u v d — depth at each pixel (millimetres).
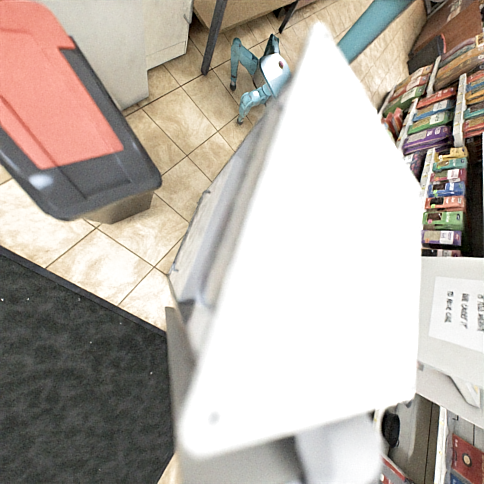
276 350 136
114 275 748
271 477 168
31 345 607
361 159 236
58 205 362
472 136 1165
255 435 121
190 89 982
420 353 514
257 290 129
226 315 115
